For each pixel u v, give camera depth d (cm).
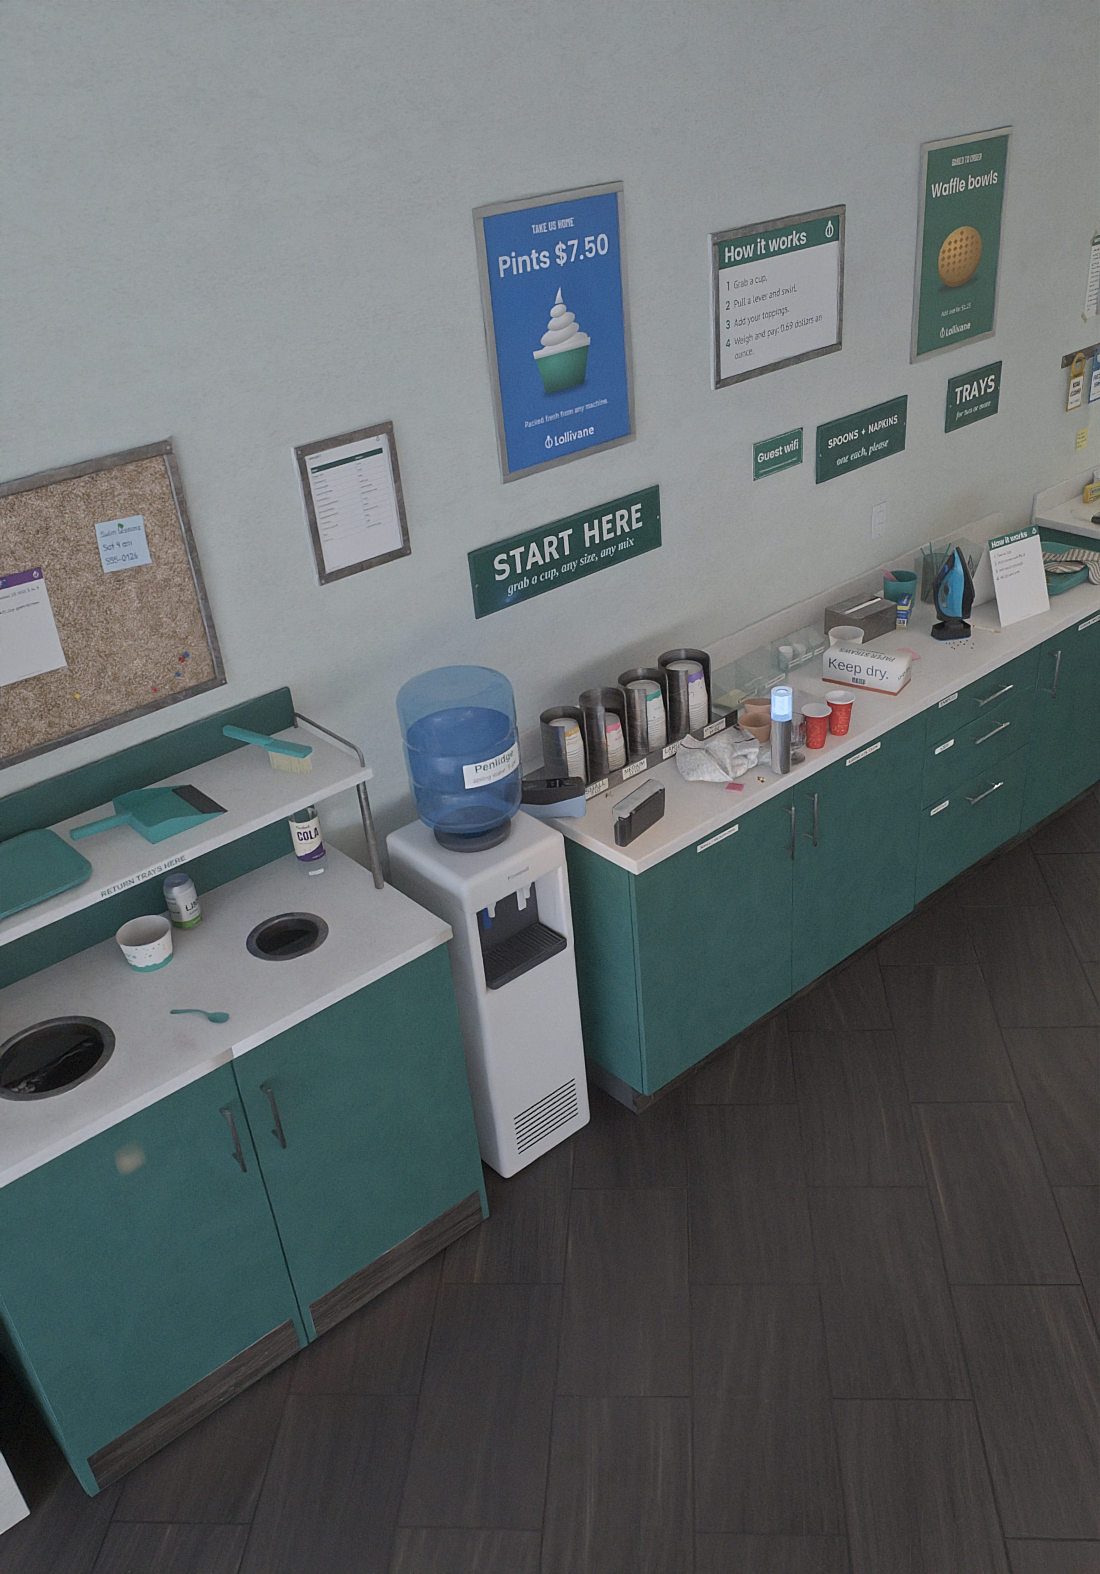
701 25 322.3
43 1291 257.7
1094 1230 327.0
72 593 266.6
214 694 297.7
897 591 431.8
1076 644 438.2
